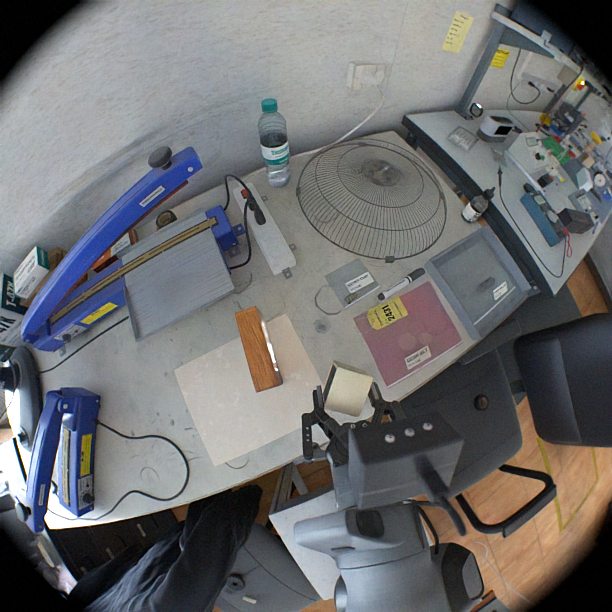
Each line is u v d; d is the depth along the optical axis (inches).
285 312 18.76
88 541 15.55
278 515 19.85
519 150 21.34
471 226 21.51
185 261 17.11
